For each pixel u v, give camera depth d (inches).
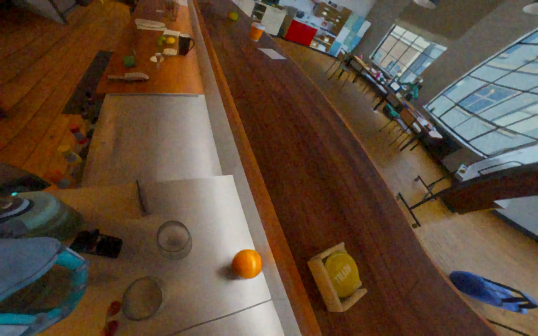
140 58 40.09
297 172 18.73
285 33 207.34
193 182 22.04
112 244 14.20
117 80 32.81
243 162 18.64
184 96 36.37
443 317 14.18
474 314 15.67
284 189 16.88
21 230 9.12
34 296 10.81
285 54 41.24
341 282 12.19
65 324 11.17
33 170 42.81
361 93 193.95
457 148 157.76
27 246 7.29
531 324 75.13
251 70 29.14
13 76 57.99
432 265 17.68
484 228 119.61
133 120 28.09
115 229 15.57
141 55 41.05
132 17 53.99
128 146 25.08
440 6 162.62
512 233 129.53
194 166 27.71
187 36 44.75
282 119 23.39
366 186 21.62
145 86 34.55
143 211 17.35
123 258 14.43
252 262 16.18
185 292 14.83
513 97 135.27
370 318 11.88
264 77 29.07
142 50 42.66
